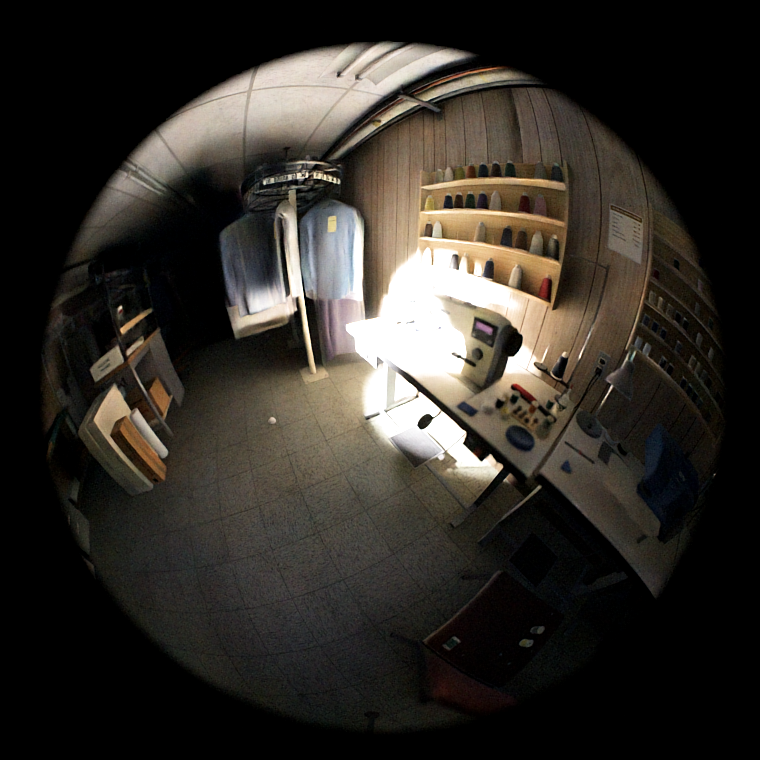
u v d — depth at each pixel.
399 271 1.533
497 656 0.197
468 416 0.659
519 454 0.529
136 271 2.192
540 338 0.808
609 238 0.322
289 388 1.990
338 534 0.979
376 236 1.596
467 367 0.808
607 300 0.455
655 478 0.183
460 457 1.396
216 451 1.329
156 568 0.423
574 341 0.657
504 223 0.698
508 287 0.786
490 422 0.636
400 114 0.574
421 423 0.914
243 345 2.828
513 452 0.537
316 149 1.140
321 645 0.448
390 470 1.327
